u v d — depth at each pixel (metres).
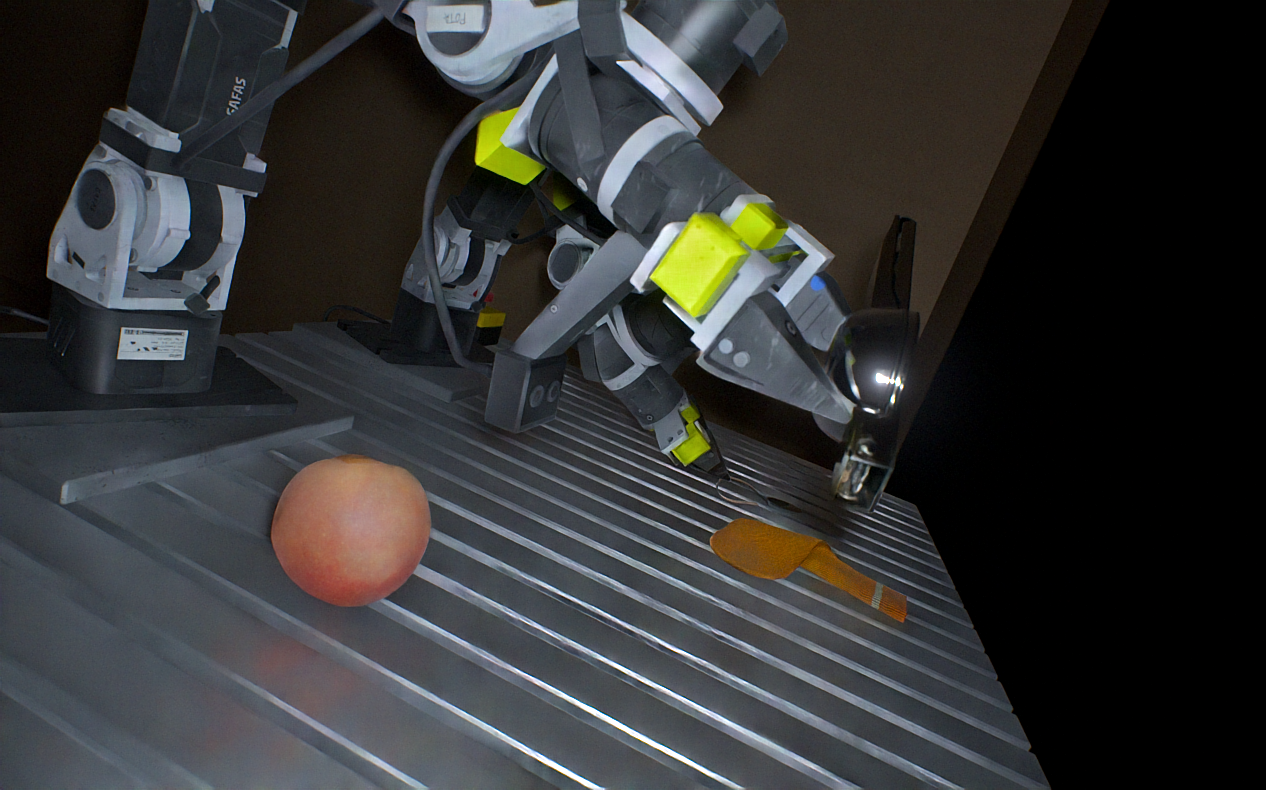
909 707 0.417
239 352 0.616
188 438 0.409
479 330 0.939
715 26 0.271
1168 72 0.809
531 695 0.315
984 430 0.952
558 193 0.600
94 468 0.347
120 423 0.399
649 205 0.274
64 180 2.734
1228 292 0.504
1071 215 0.957
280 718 0.264
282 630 0.313
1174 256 0.609
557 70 0.293
